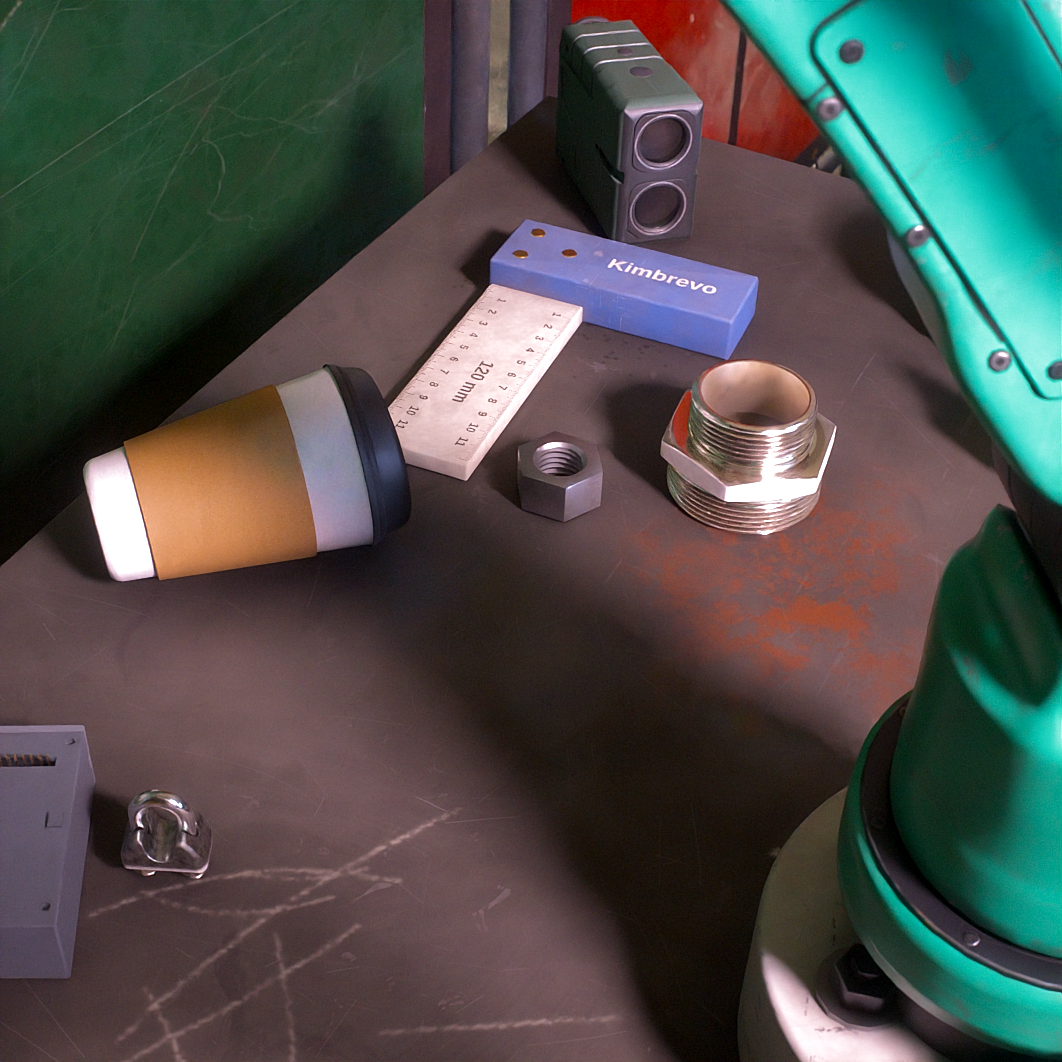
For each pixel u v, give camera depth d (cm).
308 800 54.0
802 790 55.1
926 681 38.2
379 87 109.1
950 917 38.6
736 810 54.4
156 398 97.9
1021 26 25.3
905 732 40.1
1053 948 37.4
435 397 69.1
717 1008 48.6
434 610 60.9
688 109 76.0
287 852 52.4
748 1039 45.7
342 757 55.4
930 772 38.2
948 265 28.1
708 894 51.8
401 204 117.3
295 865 52.0
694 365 72.9
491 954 49.8
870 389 72.2
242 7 92.4
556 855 52.7
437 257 78.7
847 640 60.5
